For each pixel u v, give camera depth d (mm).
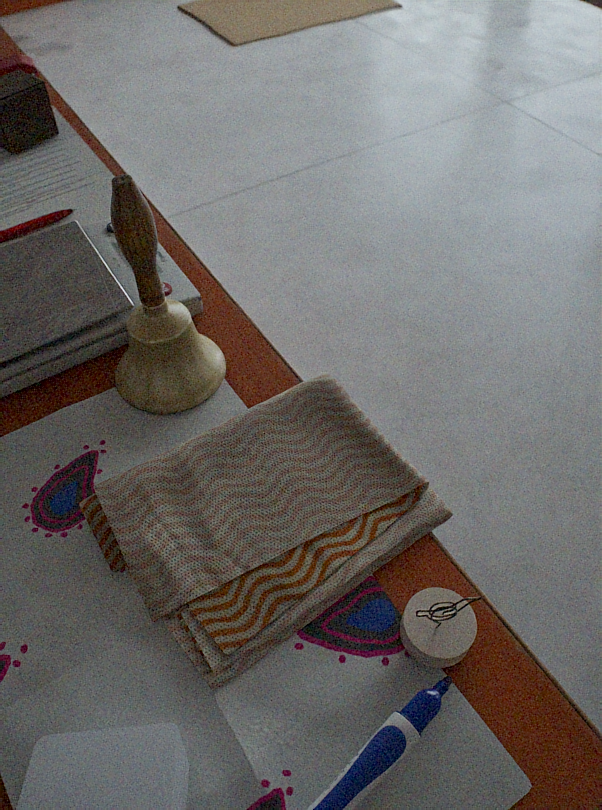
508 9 2969
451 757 318
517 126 2219
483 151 2108
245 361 495
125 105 2351
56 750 293
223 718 330
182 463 416
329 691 339
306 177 2011
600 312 1607
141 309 445
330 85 2429
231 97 2374
